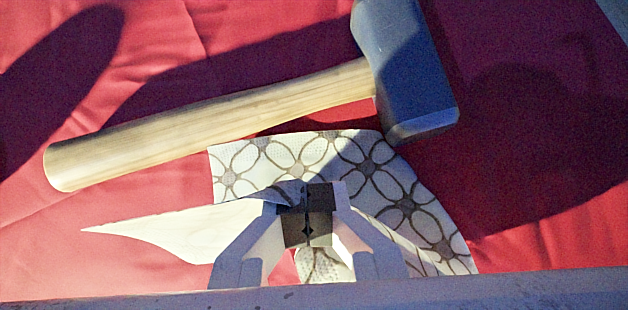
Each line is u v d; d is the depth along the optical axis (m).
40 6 0.241
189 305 0.064
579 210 0.190
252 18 0.227
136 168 0.195
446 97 0.167
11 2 0.243
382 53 0.174
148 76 0.225
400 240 0.144
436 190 0.198
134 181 0.213
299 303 0.063
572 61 0.206
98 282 0.203
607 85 0.202
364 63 0.185
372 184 0.197
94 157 0.188
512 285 0.063
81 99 0.226
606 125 0.198
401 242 0.143
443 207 0.196
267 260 0.096
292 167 0.206
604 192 0.191
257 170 0.205
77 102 0.225
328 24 0.222
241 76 0.220
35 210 0.214
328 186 0.107
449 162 0.200
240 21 0.227
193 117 0.186
